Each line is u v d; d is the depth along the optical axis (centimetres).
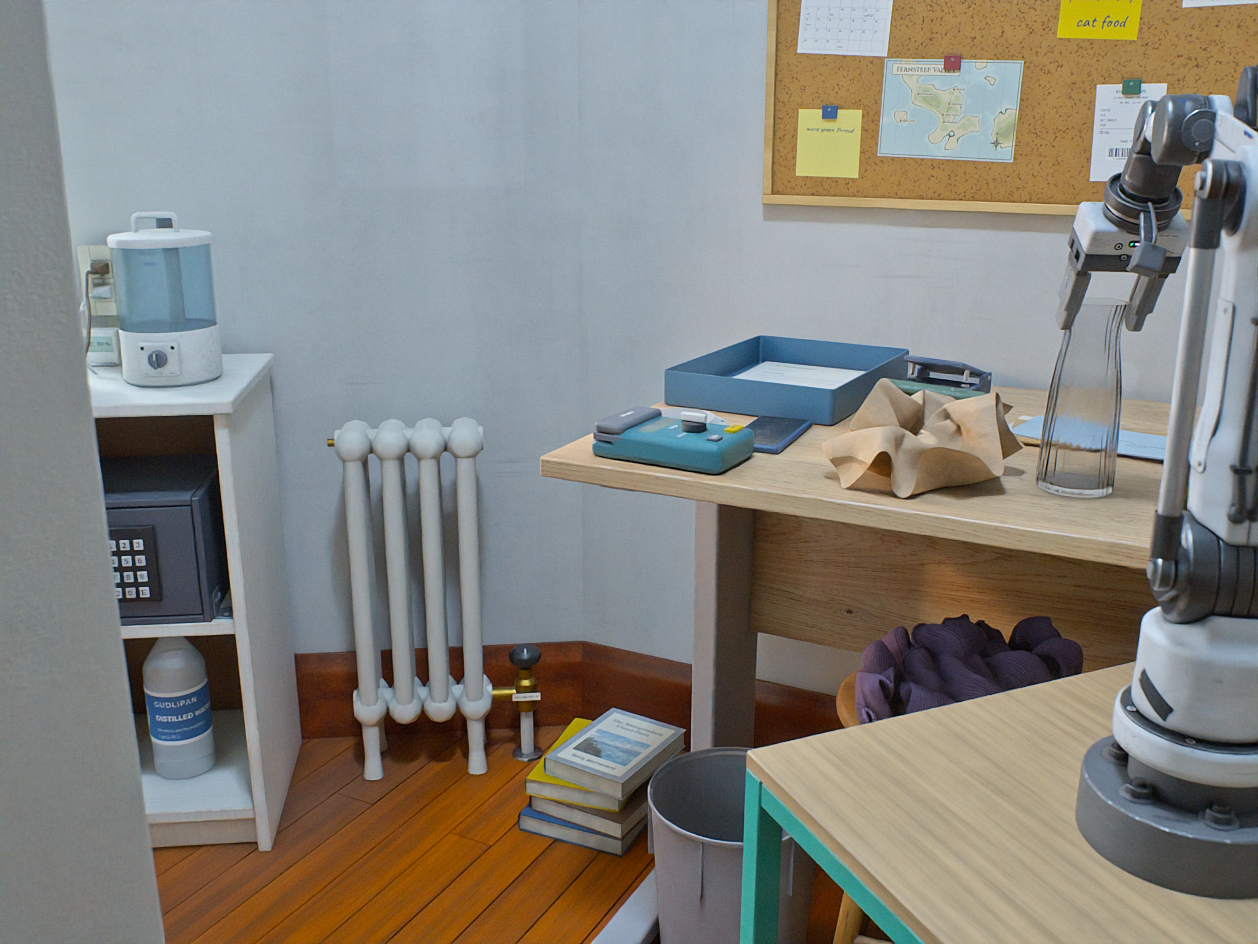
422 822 199.1
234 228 200.4
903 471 126.6
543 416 215.7
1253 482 76.2
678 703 220.0
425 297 207.3
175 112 194.1
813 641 185.7
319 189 200.2
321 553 218.2
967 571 171.3
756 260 193.4
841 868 86.9
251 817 189.0
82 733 59.9
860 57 176.2
